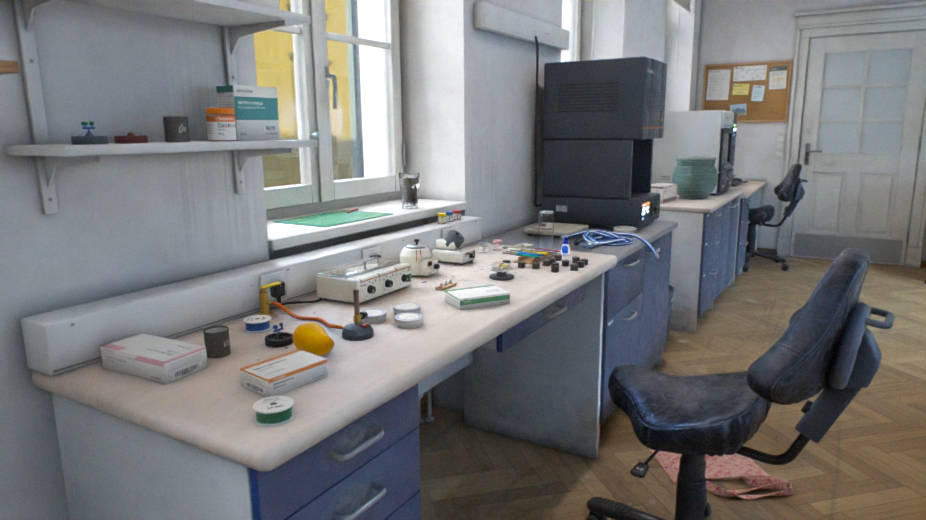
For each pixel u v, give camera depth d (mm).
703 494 1779
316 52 2284
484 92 2788
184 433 1024
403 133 2833
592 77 2987
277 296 1659
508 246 2546
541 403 2586
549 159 3169
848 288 1374
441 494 2270
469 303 1661
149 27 1445
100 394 1150
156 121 1481
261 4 1506
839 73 5902
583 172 3090
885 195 5871
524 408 2632
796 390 1383
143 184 1468
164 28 1477
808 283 5279
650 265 3005
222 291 1547
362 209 2473
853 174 5968
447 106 2693
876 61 5743
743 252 5437
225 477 1021
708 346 3781
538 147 3330
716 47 6381
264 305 1603
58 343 1228
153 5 1323
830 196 6099
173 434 1041
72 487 1302
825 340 1373
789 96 6126
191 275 1601
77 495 1296
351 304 1716
